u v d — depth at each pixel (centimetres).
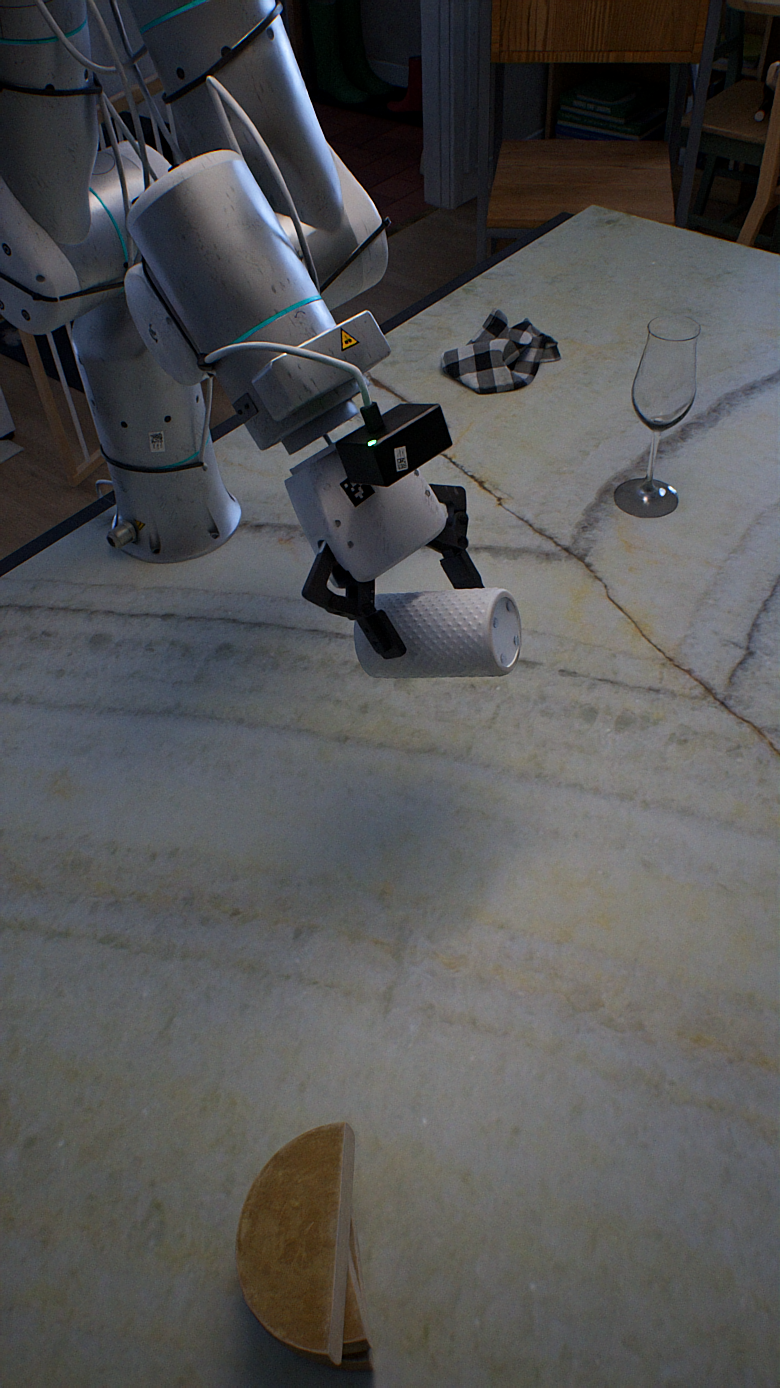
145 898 91.7
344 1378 66.5
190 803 98.7
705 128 280.9
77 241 93.3
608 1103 77.7
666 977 84.4
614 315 159.1
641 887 90.2
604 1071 79.4
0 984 86.6
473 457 135.1
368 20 433.5
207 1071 80.7
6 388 289.6
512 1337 67.6
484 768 100.0
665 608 114.1
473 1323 68.3
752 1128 76.0
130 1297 70.2
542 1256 70.8
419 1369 66.6
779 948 85.7
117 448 114.3
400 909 89.8
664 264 169.9
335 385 72.5
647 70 370.2
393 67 437.8
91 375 108.2
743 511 125.1
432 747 102.1
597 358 150.7
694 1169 74.2
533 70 360.5
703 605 114.2
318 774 100.4
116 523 126.5
